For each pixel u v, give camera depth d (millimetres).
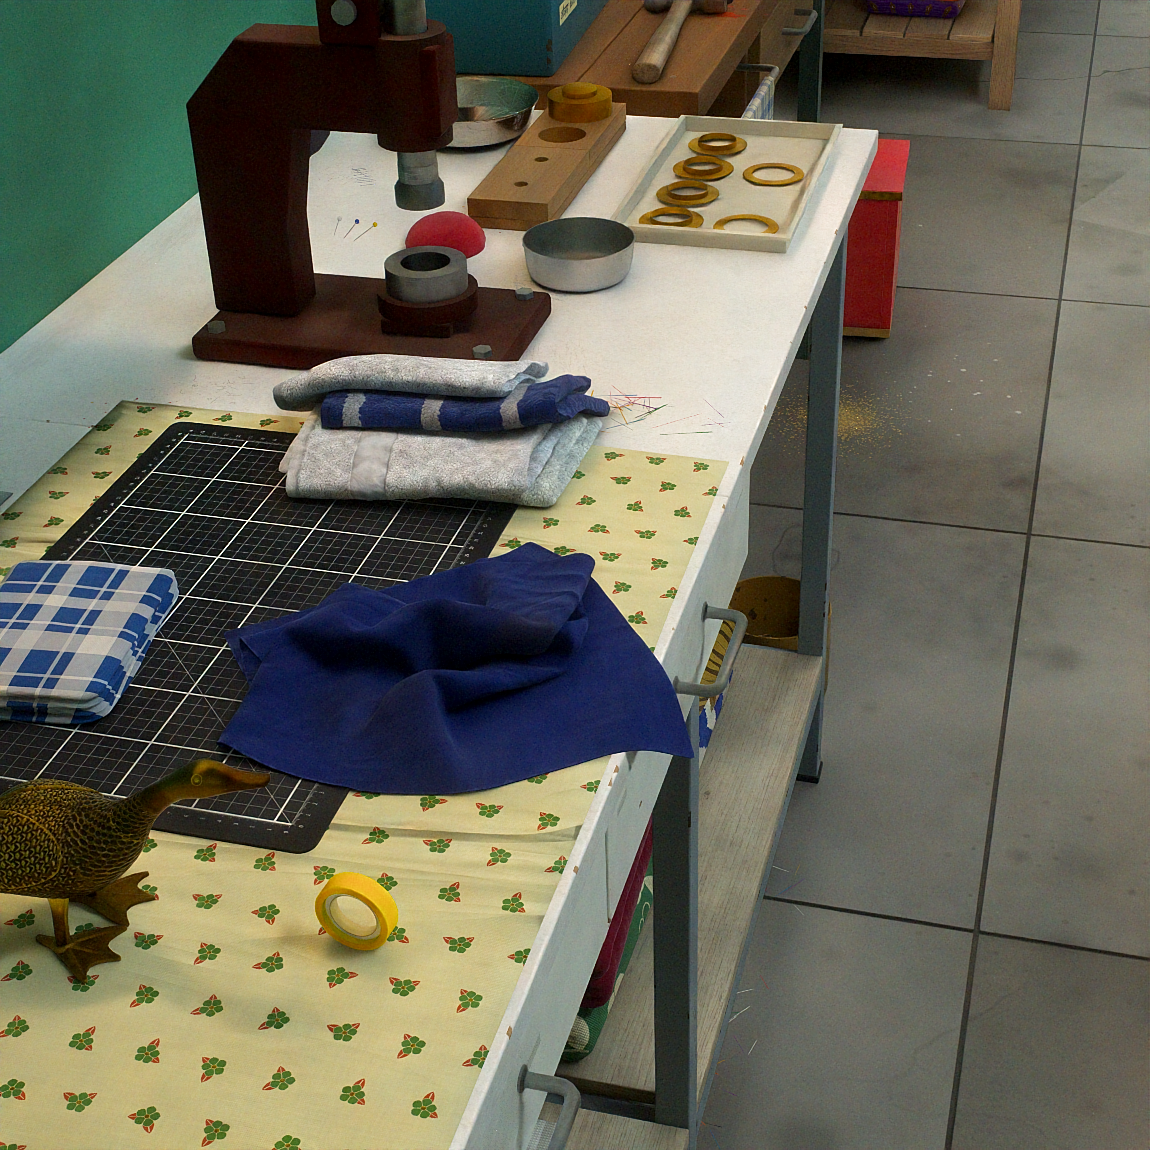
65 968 925
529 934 935
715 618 1394
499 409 1305
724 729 2142
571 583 1163
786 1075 1956
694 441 1376
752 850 1961
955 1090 1936
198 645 1162
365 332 1507
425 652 1117
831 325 2026
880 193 3305
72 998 907
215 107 1451
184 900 964
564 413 1309
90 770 1057
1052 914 2150
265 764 1053
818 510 2154
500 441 1311
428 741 1041
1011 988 2052
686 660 1353
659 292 1611
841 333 2049
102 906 959
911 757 2407
